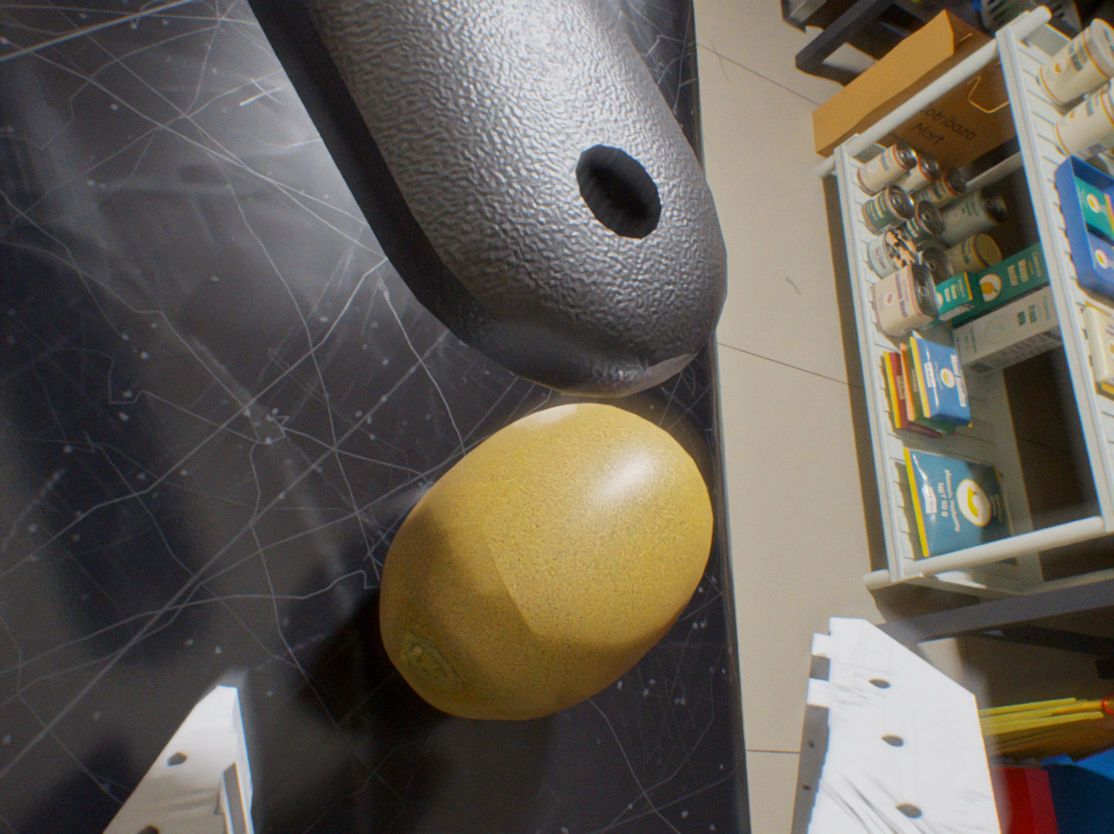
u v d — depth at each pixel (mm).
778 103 1799
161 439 143
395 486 160
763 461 1464
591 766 163
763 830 1241
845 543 1502
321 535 151
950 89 1652
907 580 1430
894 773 88
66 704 125
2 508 129
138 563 135
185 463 143
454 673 125
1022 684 1621
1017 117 1425
